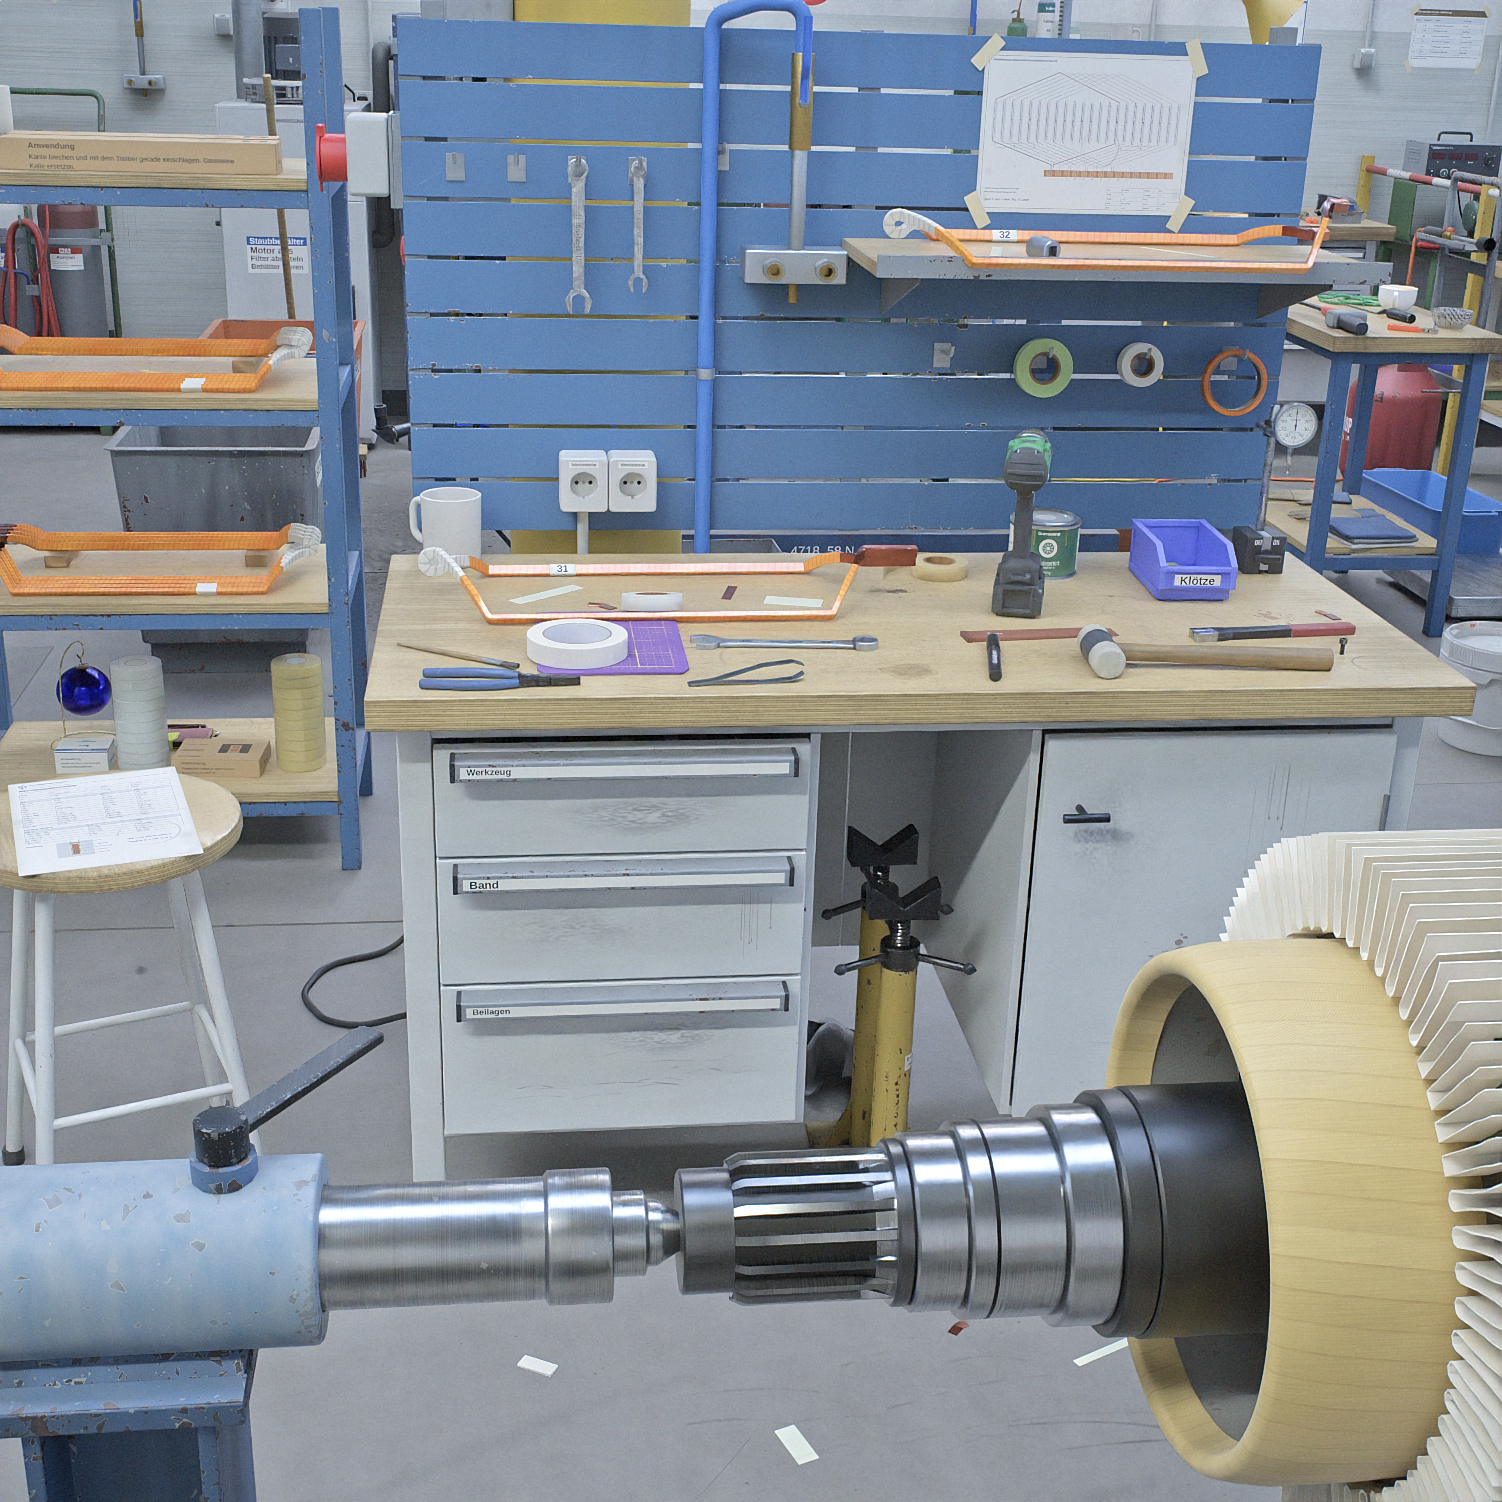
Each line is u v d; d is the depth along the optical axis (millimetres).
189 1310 906
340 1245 929
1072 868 2363
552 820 2257
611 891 2299
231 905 3460
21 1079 2627
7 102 3259
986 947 2558
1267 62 2637
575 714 2176
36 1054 2383
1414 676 2325
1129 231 2697
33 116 6956
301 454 4384
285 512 4436
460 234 2589
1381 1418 902
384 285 7316
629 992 2330
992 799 2514
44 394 3255
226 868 3605
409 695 2154
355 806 3567
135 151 3156
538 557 2700
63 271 6807
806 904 2361
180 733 3755
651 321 2661
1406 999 929
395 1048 3010
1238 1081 1023
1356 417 5608
